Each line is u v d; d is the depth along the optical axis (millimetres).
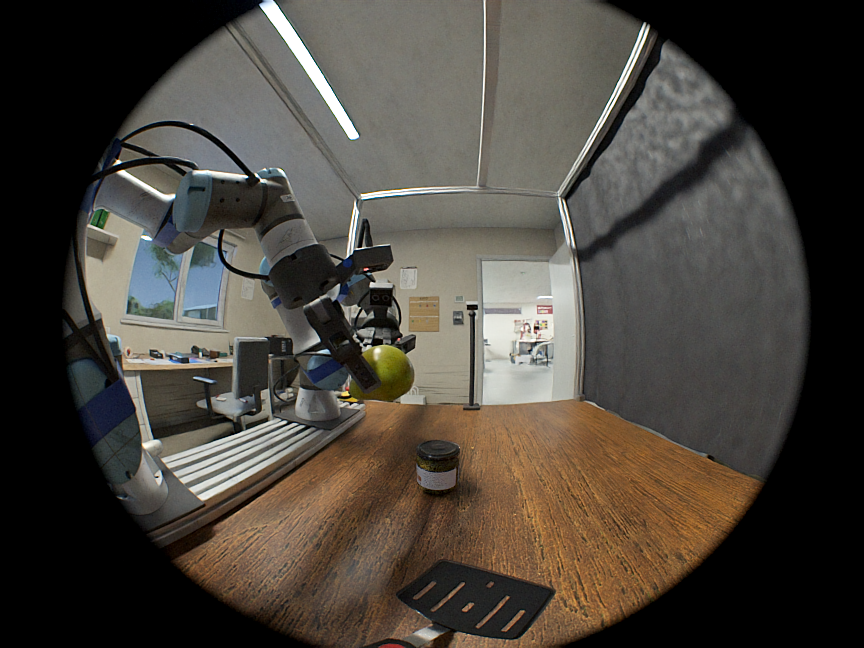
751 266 118
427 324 2885
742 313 153
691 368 288
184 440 927
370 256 250
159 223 113
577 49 388
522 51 530
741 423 105
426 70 750
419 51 598
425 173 1847
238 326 2219
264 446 320
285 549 119
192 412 1342
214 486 151
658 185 333
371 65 671
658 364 413
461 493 305
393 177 1889
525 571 115
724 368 191
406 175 1869
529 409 767
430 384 2818
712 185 164
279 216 203
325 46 443
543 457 403
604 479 264
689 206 253
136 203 70
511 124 1180
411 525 220
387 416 723
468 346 2812
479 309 2828
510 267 5331
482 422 670
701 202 214
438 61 679
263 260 378
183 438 945
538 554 139
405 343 384
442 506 269
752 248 106
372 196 977
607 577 59
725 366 190
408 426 639
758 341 106
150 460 76
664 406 360
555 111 964
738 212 118
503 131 1265
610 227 613
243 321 2306
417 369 2857
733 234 150
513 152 1490
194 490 115
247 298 2374
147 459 71
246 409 1196
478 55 615
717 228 191
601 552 104
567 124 1056
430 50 593
